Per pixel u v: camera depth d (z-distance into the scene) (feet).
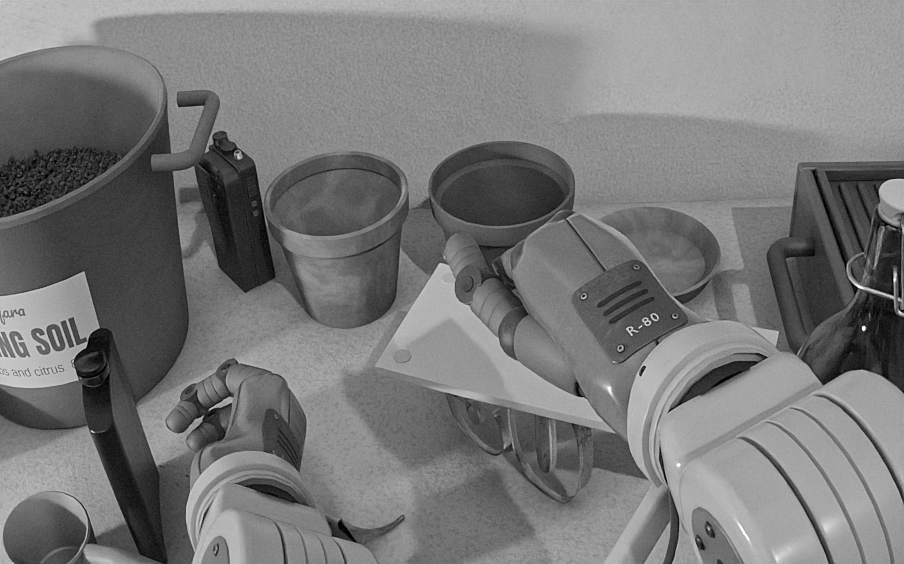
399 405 2.567
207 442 1.897
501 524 2.273
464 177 2.955
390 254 2.756
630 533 1.177
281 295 2.892
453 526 2.259
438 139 3.226
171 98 3.054
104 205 2.187
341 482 2.340
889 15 3.190
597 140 3.289
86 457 2.301
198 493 1.434
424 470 2.393
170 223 2.517
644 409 1.185
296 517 1.453
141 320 2.415
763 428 1.033
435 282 2.381
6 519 1.888
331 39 3.029
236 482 1.439
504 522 2.278
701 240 3.131
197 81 3.039
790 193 3.463
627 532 1.180
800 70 3.248
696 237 3.148
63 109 2.716
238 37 2.989
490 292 1.499
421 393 2.607
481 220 3.028
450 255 1.564
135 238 2.322
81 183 2.602
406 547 2.198
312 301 2.748
